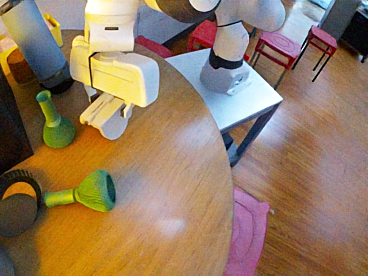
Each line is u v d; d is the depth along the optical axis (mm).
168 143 467
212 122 517
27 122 432
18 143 346
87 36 311
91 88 440
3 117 286
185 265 348
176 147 466
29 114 443
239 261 643
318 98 1948
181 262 350
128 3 298
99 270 318
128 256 340
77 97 490
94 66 383
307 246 1168
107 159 425
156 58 606
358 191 1453
